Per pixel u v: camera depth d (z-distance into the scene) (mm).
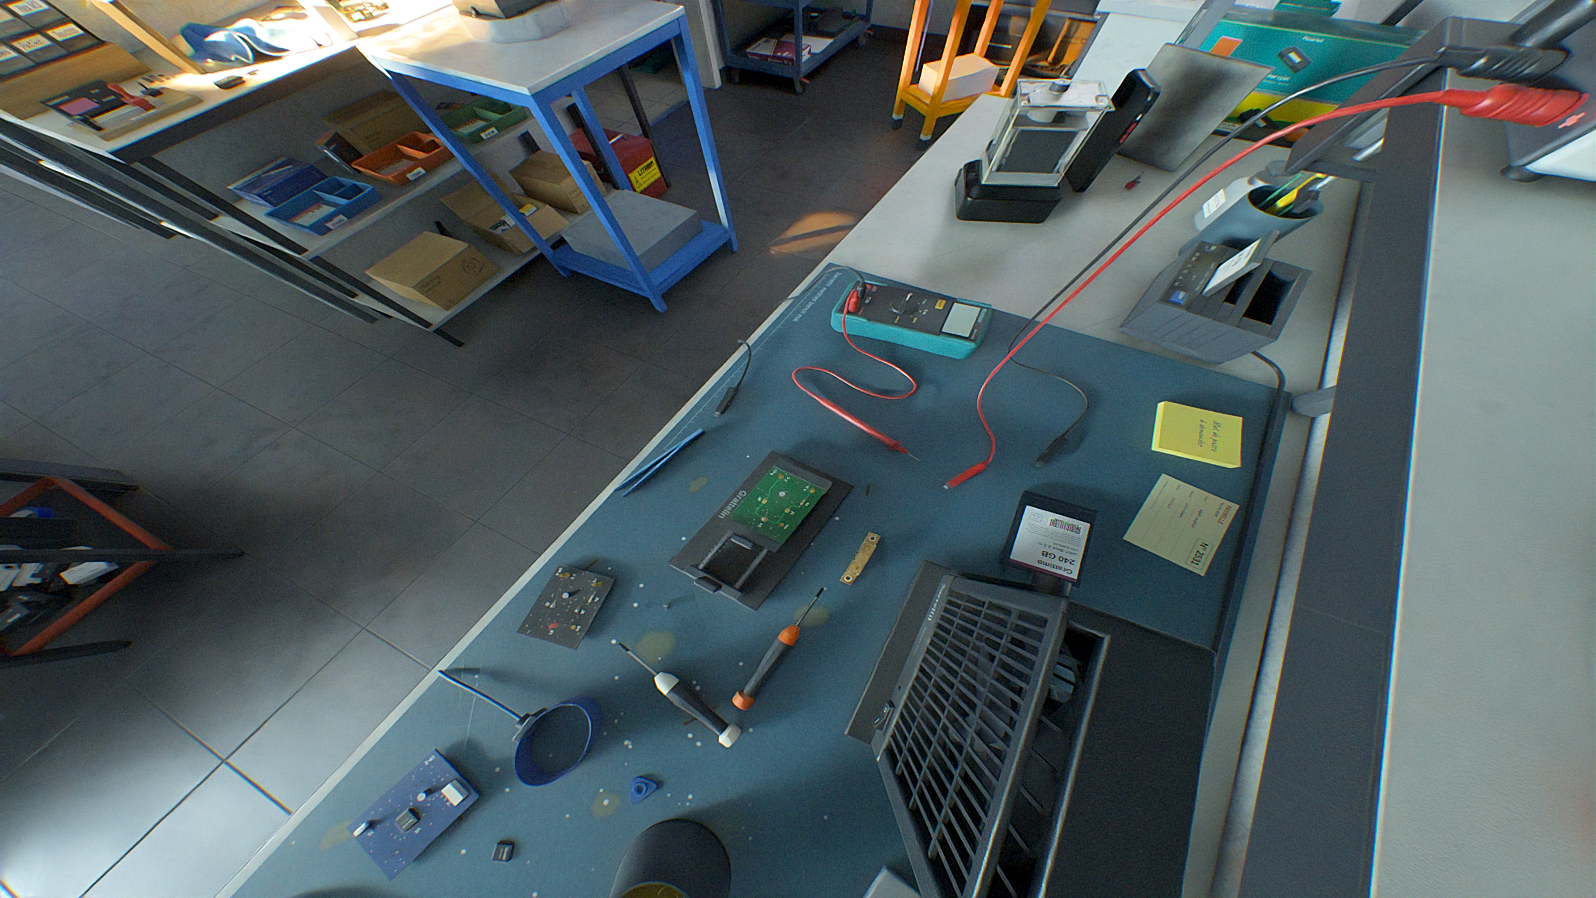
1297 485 423
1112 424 452
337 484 1385
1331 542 114
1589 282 136
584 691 354
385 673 1130
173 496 1383
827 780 323
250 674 1139
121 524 1157
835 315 490
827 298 546
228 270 1871
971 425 457
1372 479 115
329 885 304
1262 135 729
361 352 1636
